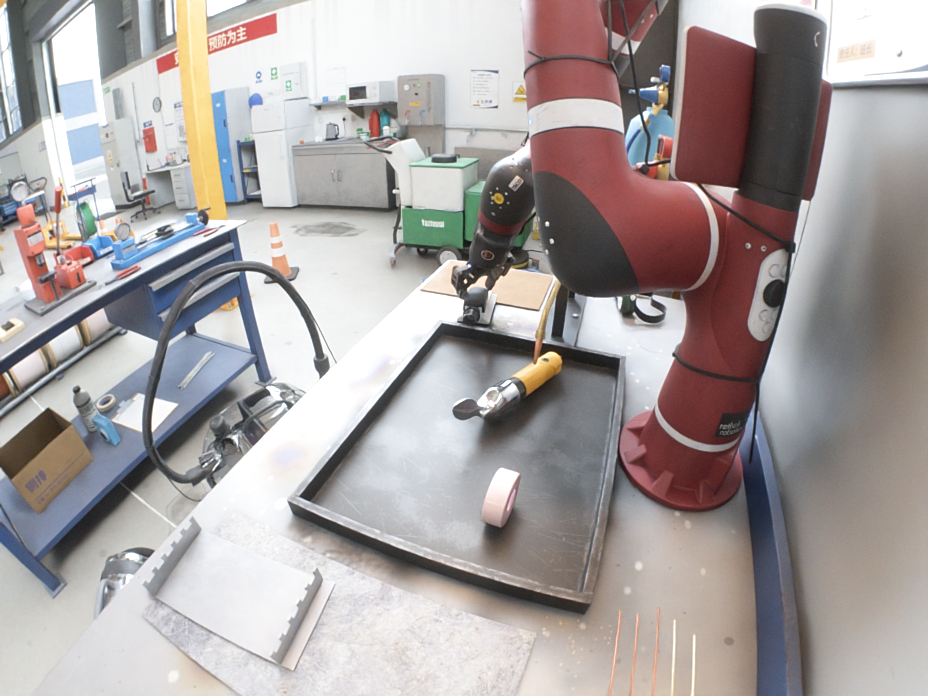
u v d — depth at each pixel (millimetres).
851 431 330
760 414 606
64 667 268
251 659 337
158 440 1502
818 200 463
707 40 288
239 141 5306
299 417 671
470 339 866
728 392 446
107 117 6534
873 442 285
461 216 3127
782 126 301
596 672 337
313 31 4422
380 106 4738
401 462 593
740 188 371
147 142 6426
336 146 4598
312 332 1385
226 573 419
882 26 233
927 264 228
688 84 314
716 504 494
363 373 775
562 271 440
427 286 1077
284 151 4822
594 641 367
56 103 7803
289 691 313
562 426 653
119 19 5740
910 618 162
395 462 593
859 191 348
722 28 968
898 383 261
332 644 364
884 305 298
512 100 4205
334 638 370
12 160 8923
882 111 278
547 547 472
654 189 408
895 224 278
